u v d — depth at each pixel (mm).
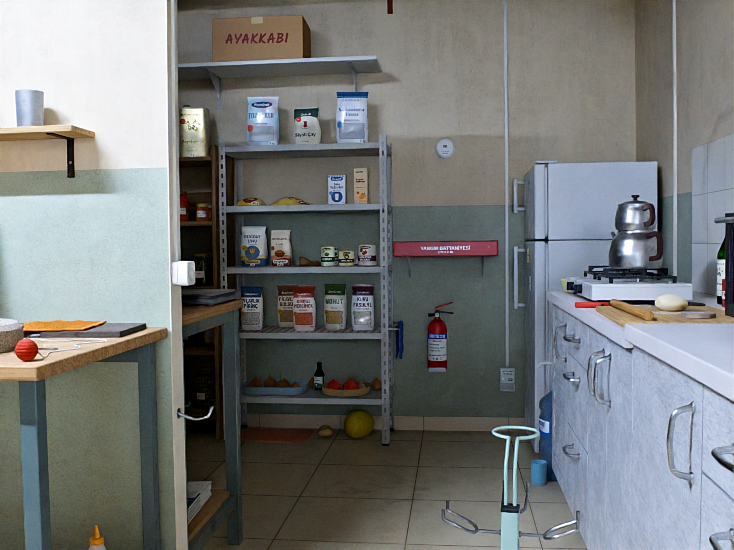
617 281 2716
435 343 4247
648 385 1657
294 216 4432
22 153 2055
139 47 2006
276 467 3684
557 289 3693
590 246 3668
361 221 4389
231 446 2710
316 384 4310
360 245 4134
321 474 3567
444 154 4280
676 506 1441
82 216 2042
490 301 4322
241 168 4452
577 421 2620
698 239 3126
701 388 1297
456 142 4310
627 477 1857
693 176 3184
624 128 4201
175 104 2035
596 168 3651
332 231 4410
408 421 4397
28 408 1414
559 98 4236
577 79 4220
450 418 4368
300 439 4200
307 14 4380
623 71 4190
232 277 4424
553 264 3691
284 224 4441
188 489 2580
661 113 3665
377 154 4295
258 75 4384
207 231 4495
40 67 2040
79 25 2023
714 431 1230
